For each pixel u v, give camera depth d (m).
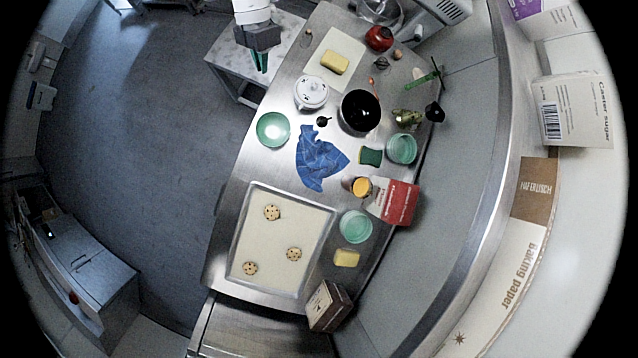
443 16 0.550
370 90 0.701
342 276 0.753
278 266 0.693
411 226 0.668
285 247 0.691
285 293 0.708
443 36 0.784
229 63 0.691
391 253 0.708
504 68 0.174
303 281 0.717
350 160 0.710
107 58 1.042
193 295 1.495
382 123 0.721
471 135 0.517
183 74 1.315
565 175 0.162
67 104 0.908
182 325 1.485
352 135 0.703
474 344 0.128
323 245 0.699
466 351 0.132
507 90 0.170
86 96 1.022
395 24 0.840
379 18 0.786
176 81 1.308
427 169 0.699
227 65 0.691
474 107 0.523
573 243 0.101
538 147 0.194
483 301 0.158
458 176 0.533
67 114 0.932
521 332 0.128
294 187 0.682
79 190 1.103
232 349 0.440
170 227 1.413
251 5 0.257
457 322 0.179
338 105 0.683
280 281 0.700
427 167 0.703
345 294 0.679
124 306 0.929
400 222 0.537
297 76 0.647
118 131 1.215
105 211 1.229
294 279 0.710
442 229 0.522
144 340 0.951
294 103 0.655
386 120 0.724
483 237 0.167
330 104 0.678
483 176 0.432
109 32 0.966
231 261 0.660
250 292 0.687
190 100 1.358
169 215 1.404
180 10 1.194
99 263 0.913
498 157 0.178
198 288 1.501
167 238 1.412
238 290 0.677
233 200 0.646
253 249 0.670
